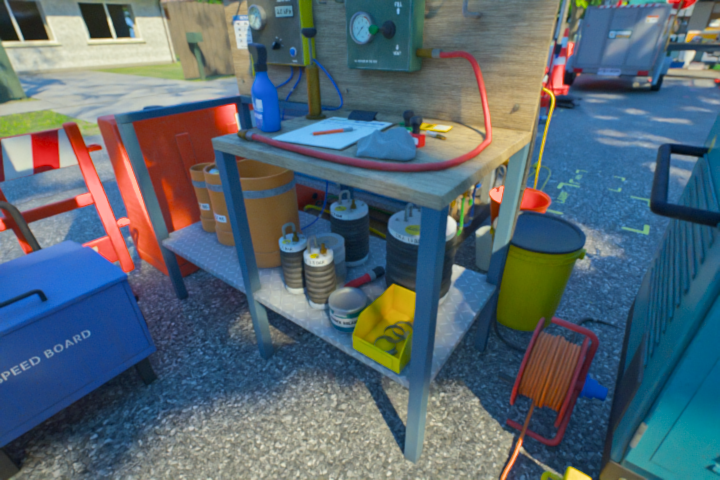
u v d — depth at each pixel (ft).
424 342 2.651
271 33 4.355
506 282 4.713
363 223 4.206
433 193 2.090
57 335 3.291
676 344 2.074
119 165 5.373
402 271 3.565
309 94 3.775
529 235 4.597
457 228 6.819
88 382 3.634
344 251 4.106
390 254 3.613
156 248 5.890
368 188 2.365
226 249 4.842
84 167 5.024
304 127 3.472
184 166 5.900
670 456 2.280
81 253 3.965
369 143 2.653
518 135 3.186
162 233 5.045
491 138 2.961
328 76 4.305
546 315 4.800
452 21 3.297
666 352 2.187
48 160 4.702
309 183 6.112
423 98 3.767
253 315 4.228
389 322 3.575
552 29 2.886
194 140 5.944
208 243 4.986
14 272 3.680
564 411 3.186
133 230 6.216
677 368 2.065
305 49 4.196
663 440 2.266
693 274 2.158
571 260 4.364
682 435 2.180
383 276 4.266
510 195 3.564
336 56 4.191
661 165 2.733
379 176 2.337
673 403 2.139
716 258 1.893
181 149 5.790
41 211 4.802
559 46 16.282
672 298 2.478
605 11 20.747
